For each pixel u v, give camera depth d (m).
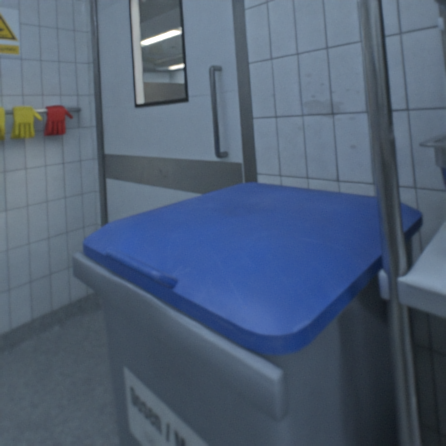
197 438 0.478
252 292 0.406
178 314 0.453
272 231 0.569
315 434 0.409
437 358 0.851
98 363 1.622
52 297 1.914
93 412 1.349
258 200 0.775
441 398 0.847
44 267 1.897
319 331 0.388
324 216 0.629
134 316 0.520
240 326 0.378
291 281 0.422
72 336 1.843
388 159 0.401
